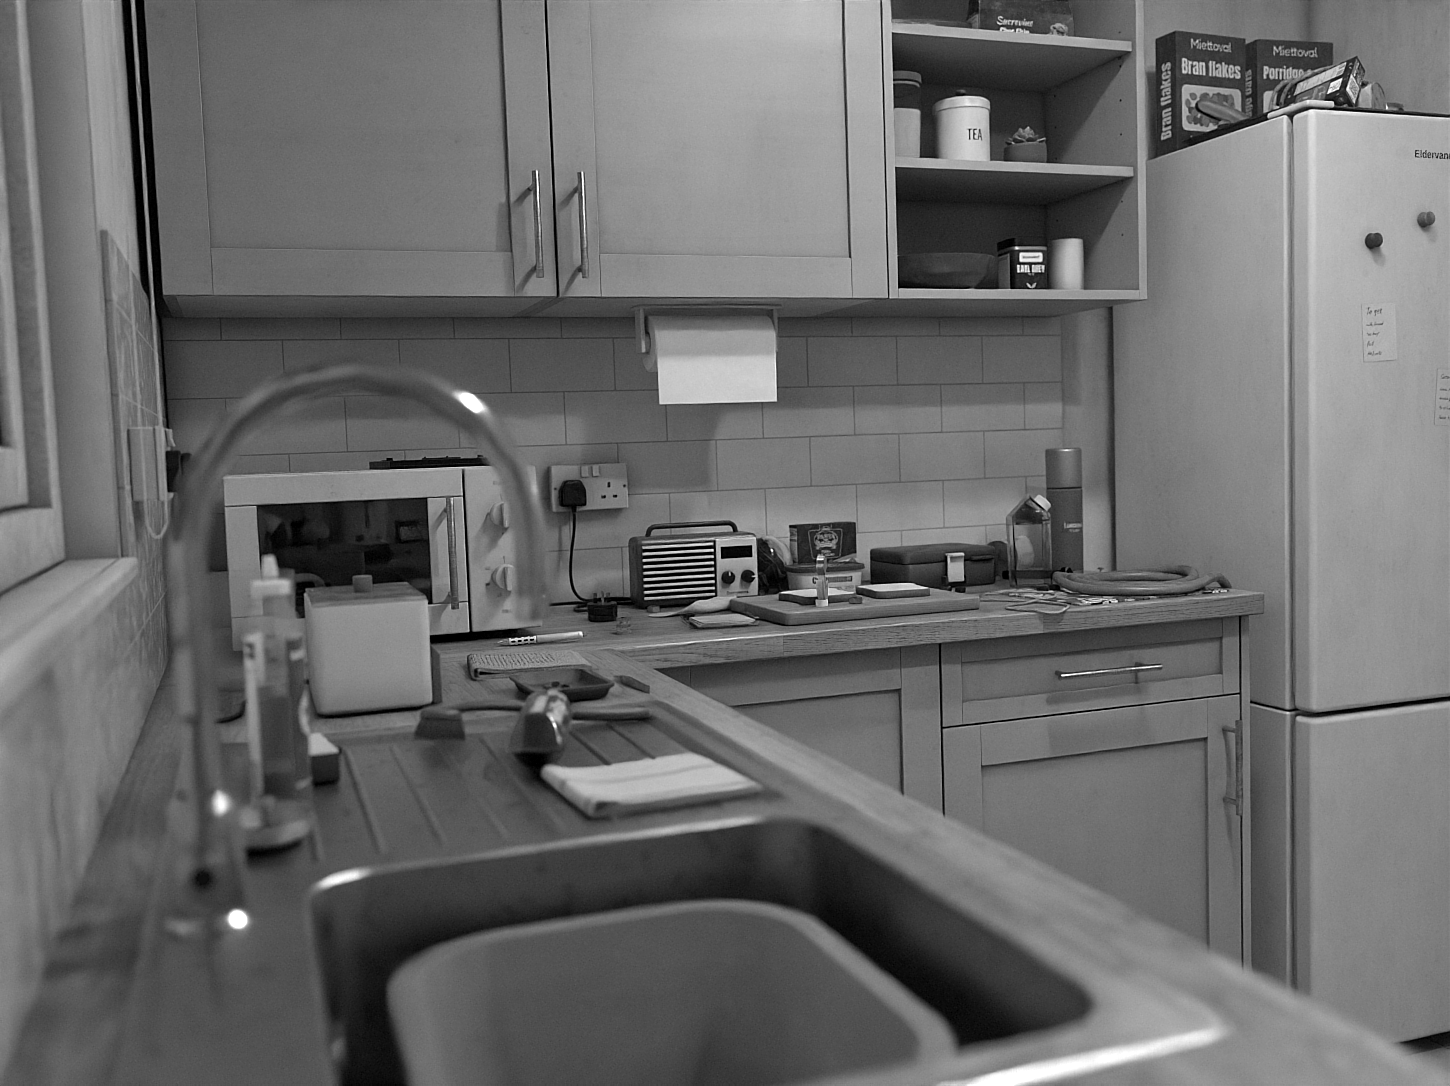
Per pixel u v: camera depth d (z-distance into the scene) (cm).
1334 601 239.7
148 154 228.0
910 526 279.4
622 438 257.6
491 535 207.9
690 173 226.6
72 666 95.1
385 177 210.1
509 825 105.6
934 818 102.0
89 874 95.3
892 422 276.7
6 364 128.0
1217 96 281.9
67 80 138.8
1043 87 279.1
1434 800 250.3
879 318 274.3
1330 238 234.8
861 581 277.4
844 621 216.1
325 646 148.7
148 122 227.7
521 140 216.0
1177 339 268.4
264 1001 71.2
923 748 218.6
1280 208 240.0
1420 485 244.8
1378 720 244.6
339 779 120.9
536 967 91.6
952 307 259.7
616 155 222.2
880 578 263.8
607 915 94.8
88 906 88.4
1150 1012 66.0
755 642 203.4
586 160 219.8
